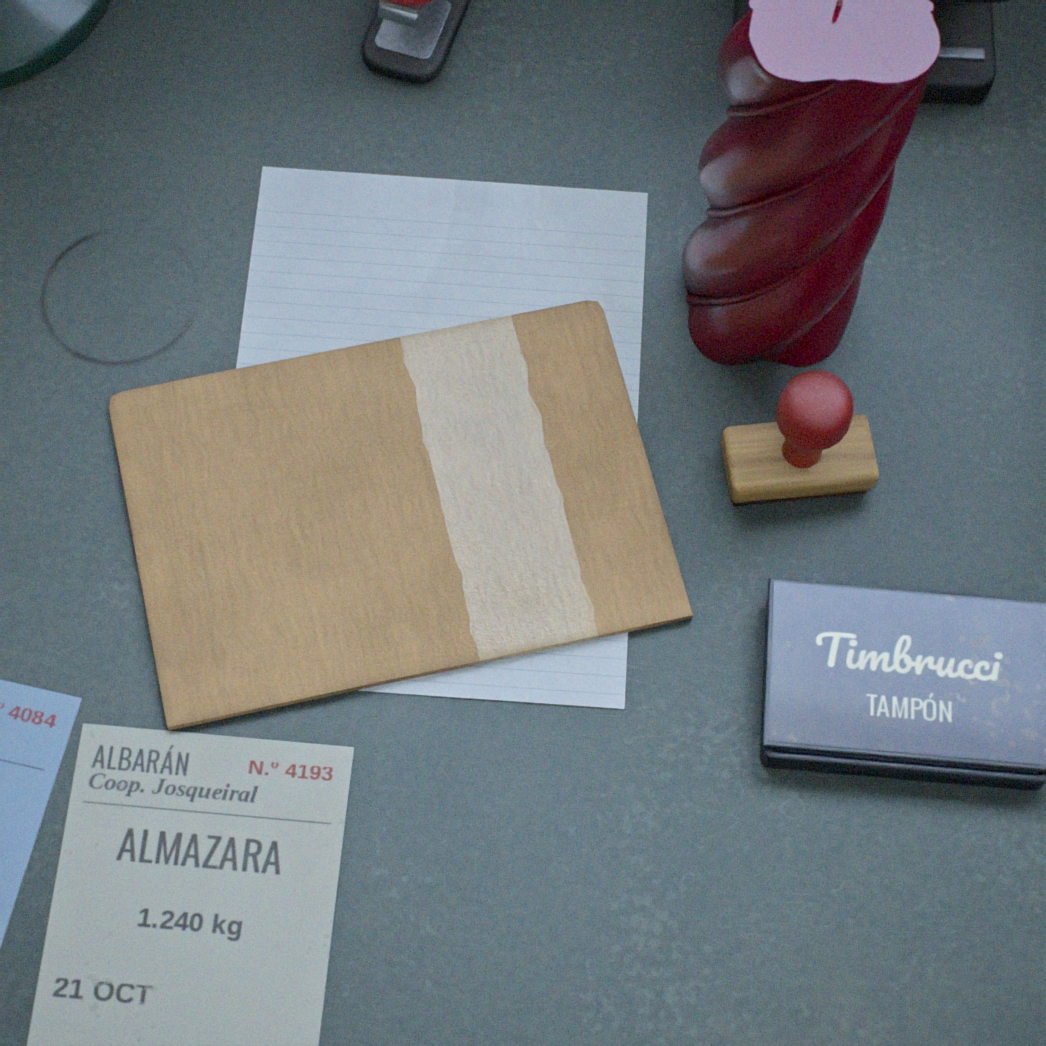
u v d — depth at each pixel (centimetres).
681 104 97.1
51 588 86.8
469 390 90.4
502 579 86.9
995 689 84.3
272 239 93.6
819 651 84.7
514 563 87.2
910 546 88.6
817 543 88.5
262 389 90.1
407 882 82.3
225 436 89.2
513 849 82.9
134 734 84.2
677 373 91.5
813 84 73.9
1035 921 82.3
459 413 89.9
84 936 81.0
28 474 88.8
